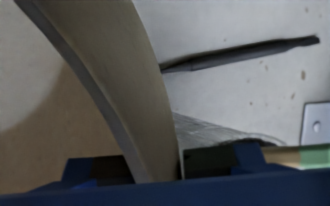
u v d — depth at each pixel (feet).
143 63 0.556
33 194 0.431
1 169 0.944
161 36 2.059
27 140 0.938
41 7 0.461
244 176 0.428
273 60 2.252
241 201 0.392
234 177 0.428
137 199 0.408
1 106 0.950
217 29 2.140
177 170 0.566
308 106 2.334
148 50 0.596
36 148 0.926
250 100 2.237
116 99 0.484
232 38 2.169
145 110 0.520
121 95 0.492
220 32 2.146
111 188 0.429
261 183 0.411
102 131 0.845
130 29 0.564
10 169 0.939
